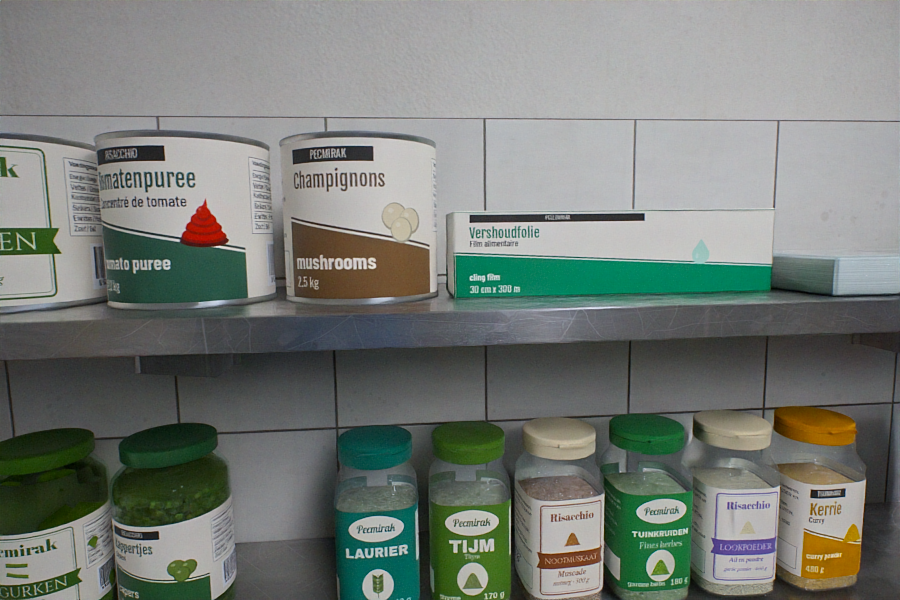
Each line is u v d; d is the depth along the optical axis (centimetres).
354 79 70.2
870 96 77.0
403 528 57.3
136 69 67.6
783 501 64.1
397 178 50.9
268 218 55.8
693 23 73.5
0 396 70.4
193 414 72.9
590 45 72.5
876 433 82.9
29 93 66.8
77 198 52.6
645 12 72.8
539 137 73.2
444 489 63.1
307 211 50.9
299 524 76.0
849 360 81.1
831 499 61.4
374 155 49.7
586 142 73.9
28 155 48.8
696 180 75.9
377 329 45.9
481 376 76.1
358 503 59.8
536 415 77.5
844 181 78.0
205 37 68.0
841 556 62.4
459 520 57.7
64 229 51.4
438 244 73.5
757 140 76.1
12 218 48.3
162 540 53.6
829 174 77.7
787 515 63.6
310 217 50.8
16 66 66.3
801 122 76.4
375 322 45.8
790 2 74.4
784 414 65.6
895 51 76.6
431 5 70.1
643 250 56.4
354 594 57.4
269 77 69.2
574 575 59.5
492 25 71.1
